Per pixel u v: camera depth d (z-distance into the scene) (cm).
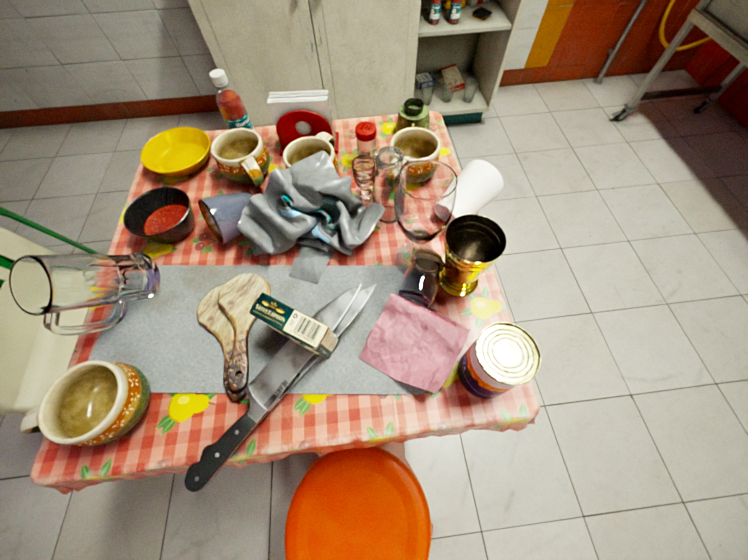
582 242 148.4
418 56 186.0
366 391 45.9
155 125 194.4
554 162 174.0
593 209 157.8
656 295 134.9
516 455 107.3
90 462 42.4
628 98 200.0
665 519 98.6
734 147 177.2
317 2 126.8
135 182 67.1
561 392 116.8
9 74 170.8
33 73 171.6
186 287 54.5
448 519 99.3
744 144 178.2
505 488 102.9
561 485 103.1
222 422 44.5
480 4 154.9
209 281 55.0
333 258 57.2
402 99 165.6
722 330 127.2
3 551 97.4
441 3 140.3
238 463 45.6
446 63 191.3
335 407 45.2
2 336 75.2
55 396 40.4
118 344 49.8
